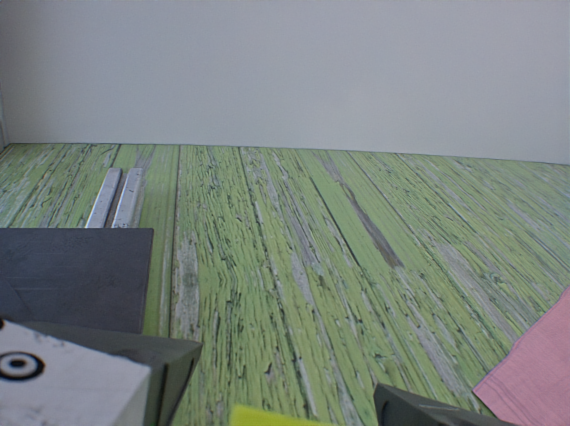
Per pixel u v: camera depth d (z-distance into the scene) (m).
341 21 0.447
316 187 0.428
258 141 0.504
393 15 0.453
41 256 0.225
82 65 0.417
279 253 0.320
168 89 0.450
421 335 0.258
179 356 0.093
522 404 0.211
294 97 0.483
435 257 0.339
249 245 0.324
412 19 0.459
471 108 0.535
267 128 0.497
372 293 0.290
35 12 0.378
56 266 0.220
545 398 0.215
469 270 0.327
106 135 0.462
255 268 0.300
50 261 0.223
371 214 0.391
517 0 0.465
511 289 0.310
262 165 0.460
